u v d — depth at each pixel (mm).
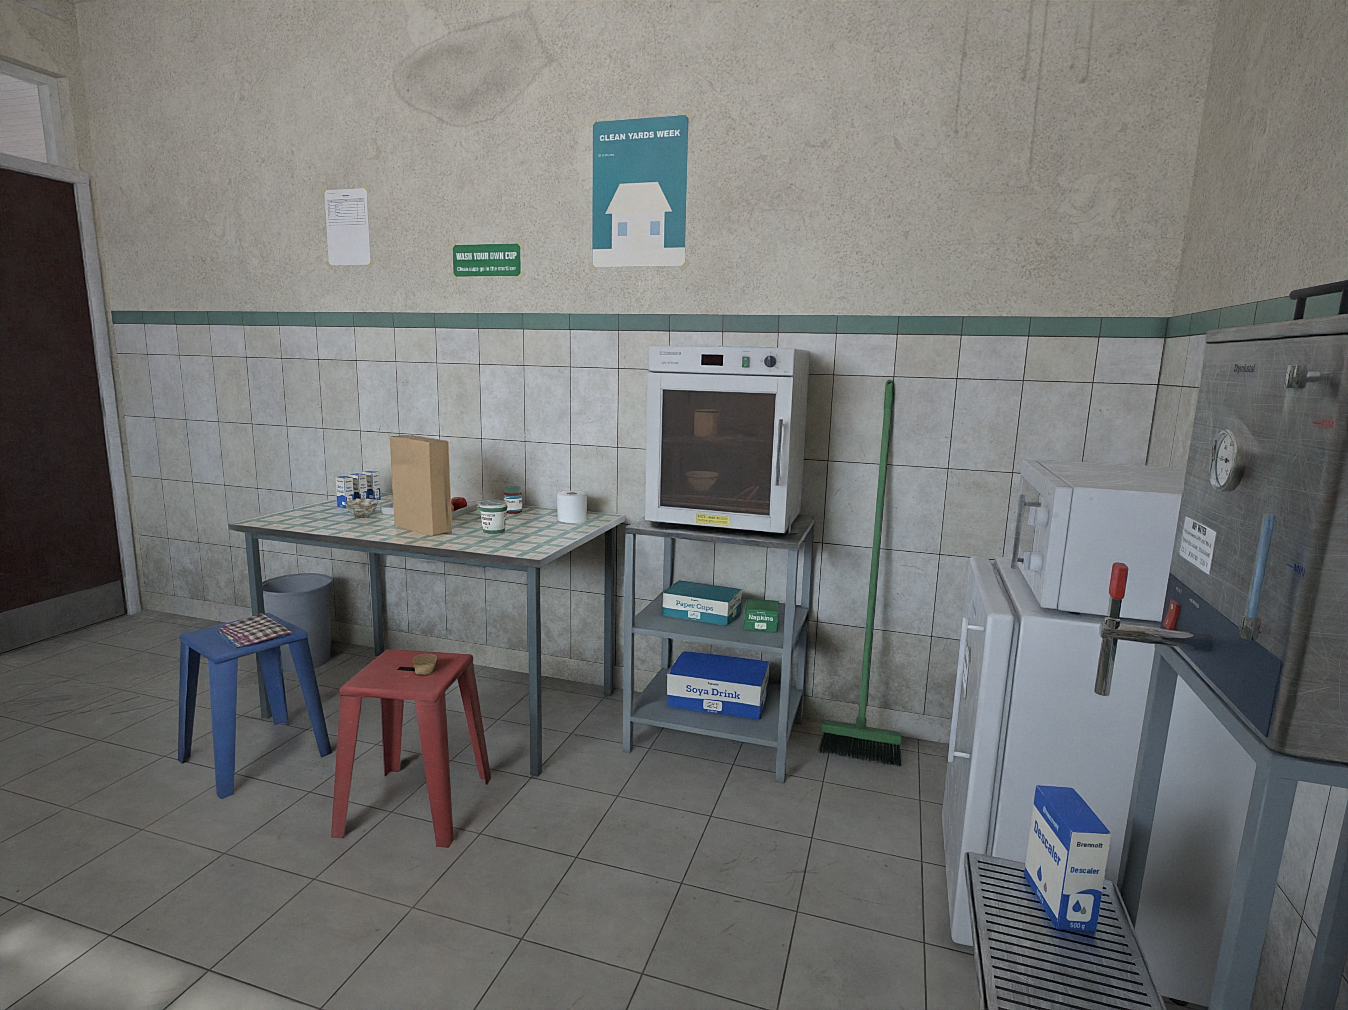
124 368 3501
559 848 2012
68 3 3195
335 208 2998
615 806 2207
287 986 1554
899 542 2541
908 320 2403
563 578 2973
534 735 2325
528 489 2950
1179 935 1509
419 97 2800
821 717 2751
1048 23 2153
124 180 3308
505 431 2935
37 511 3243
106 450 3504
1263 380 864
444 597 3170
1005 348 2334
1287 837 1342
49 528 3295
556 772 2379
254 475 3373
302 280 3111
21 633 3221
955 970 1639
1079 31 2134
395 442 2470
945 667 2570
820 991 1576
